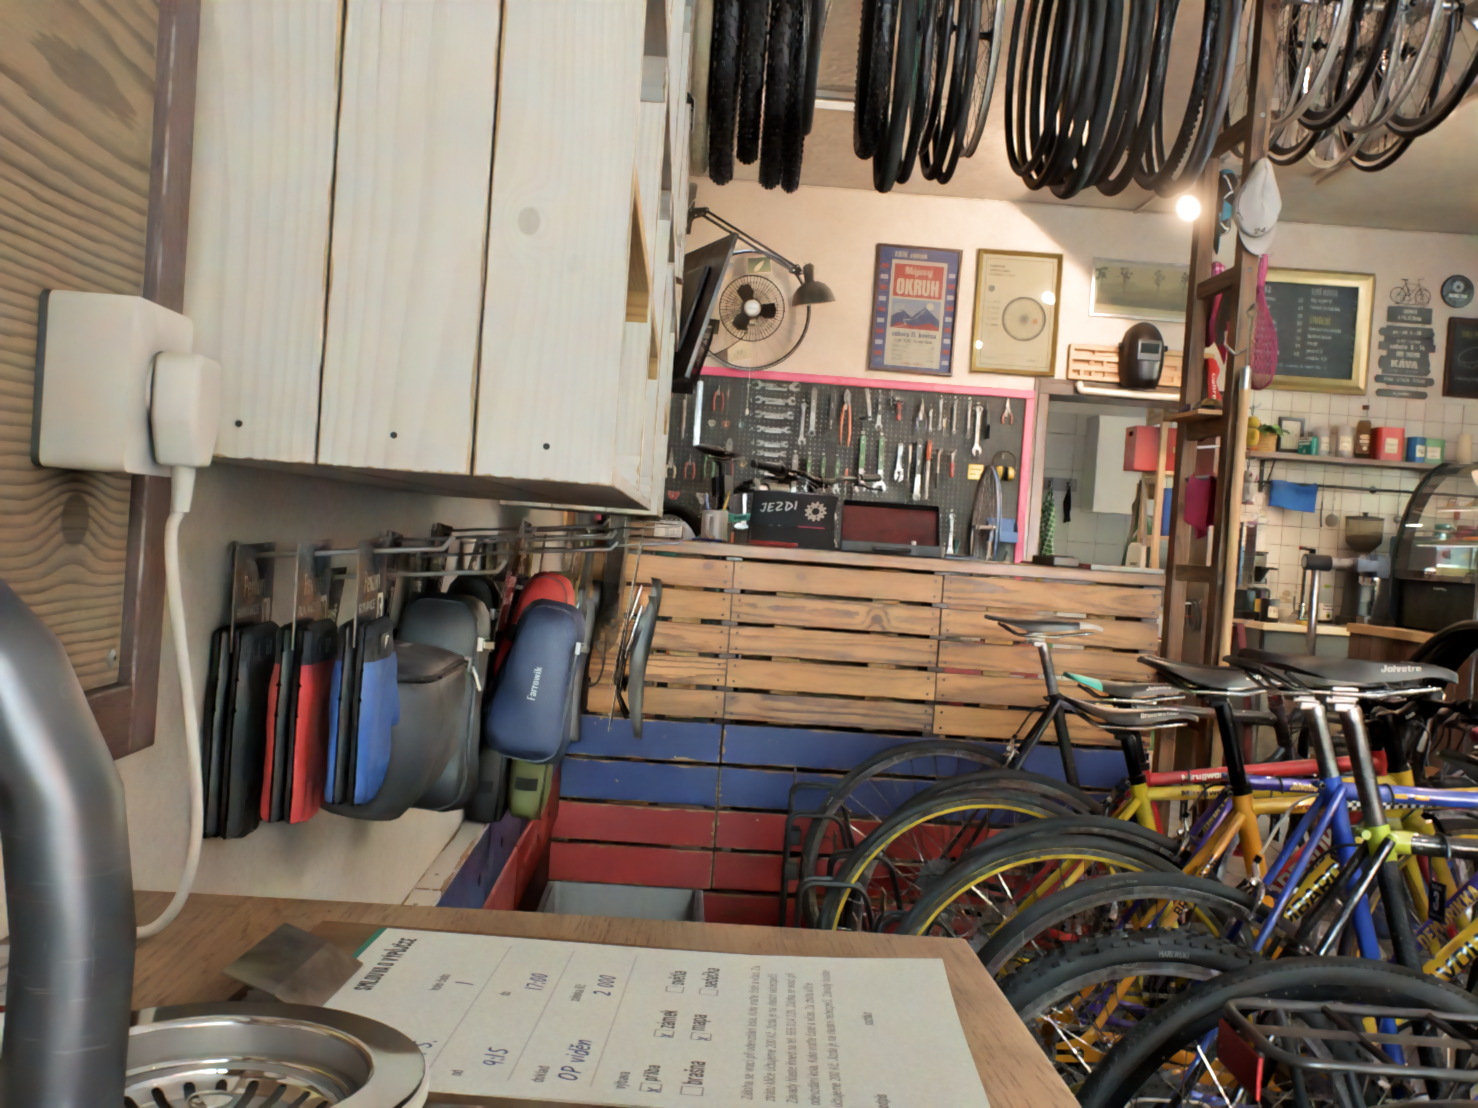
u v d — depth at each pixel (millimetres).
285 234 911
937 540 4418
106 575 779
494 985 695
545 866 3959
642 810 4104
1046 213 7760
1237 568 3853
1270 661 1883
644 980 719
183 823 1004
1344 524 7835
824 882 2803
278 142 910
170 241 817
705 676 4110
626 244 919
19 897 163
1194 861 2451
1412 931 1934
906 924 2405
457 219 915
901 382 7710
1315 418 7821
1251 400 7807
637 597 3008
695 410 7688
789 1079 601
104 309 680
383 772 1097
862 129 3846
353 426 914
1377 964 1697
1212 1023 1684
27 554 685
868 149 3917
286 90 910
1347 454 7648
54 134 684
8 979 165
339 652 1032
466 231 915
